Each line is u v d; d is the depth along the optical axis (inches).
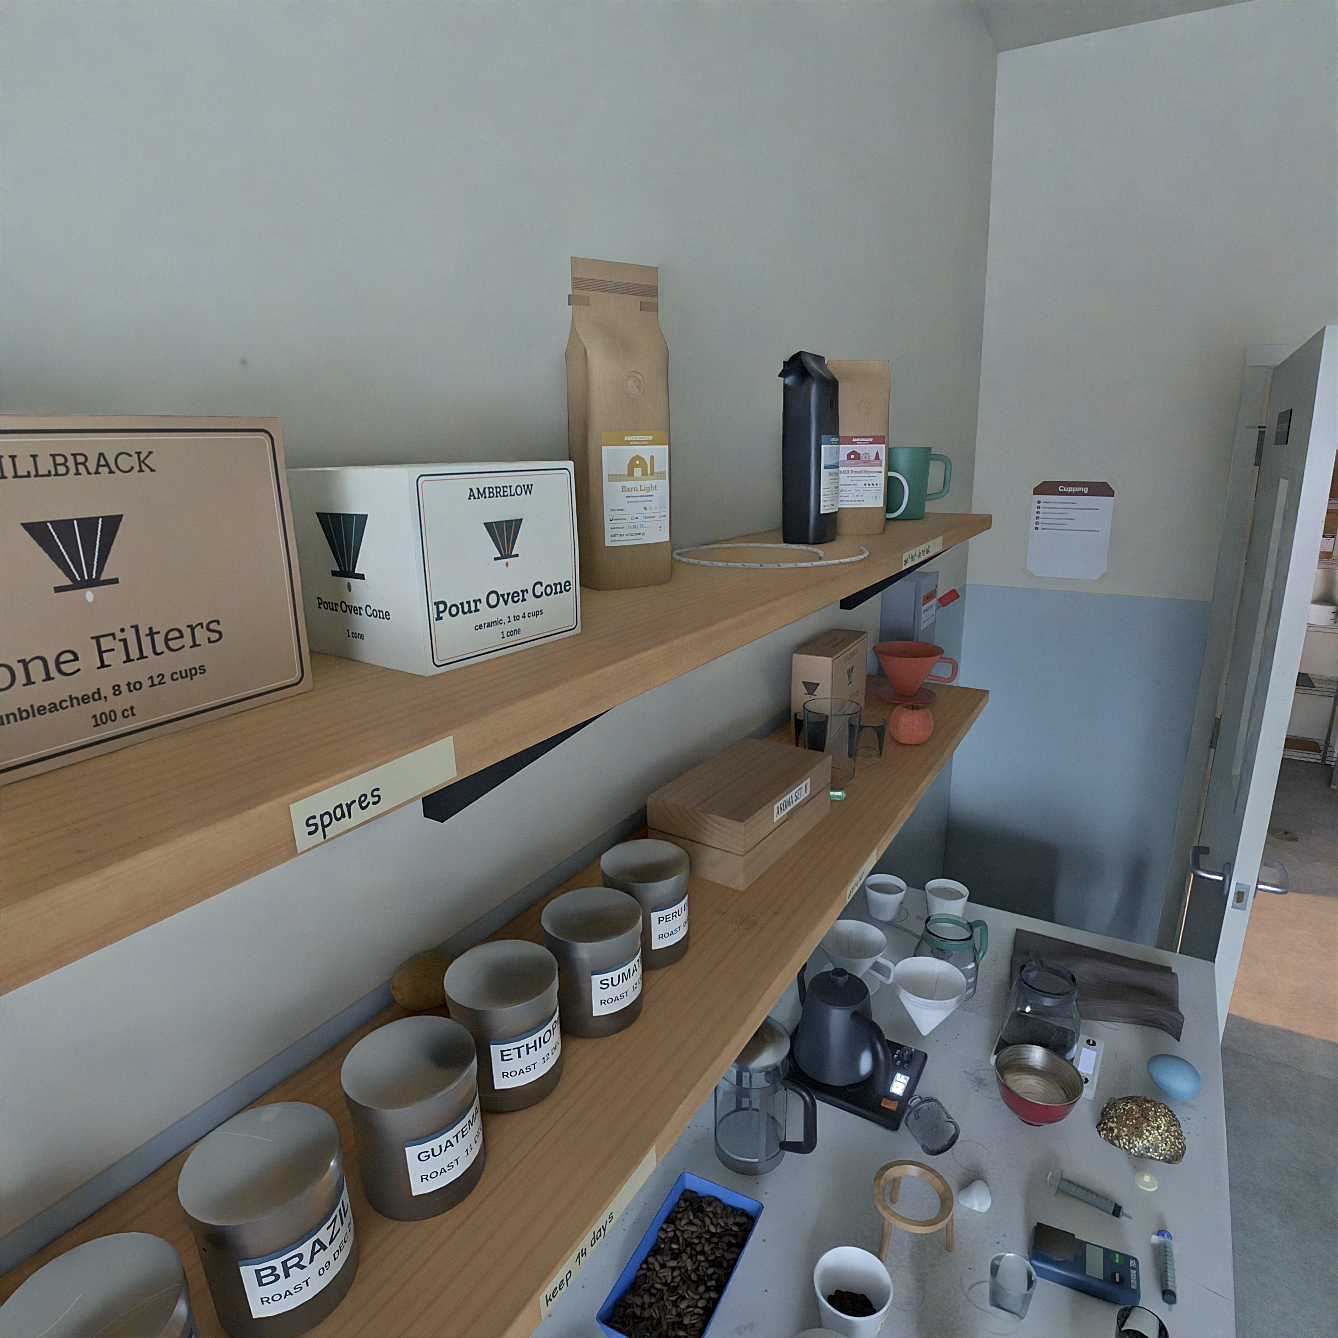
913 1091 45.71
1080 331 85.05
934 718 51.86
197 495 13.44
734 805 32.72
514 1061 20.80
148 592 12.90
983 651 98.39
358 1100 17.27
